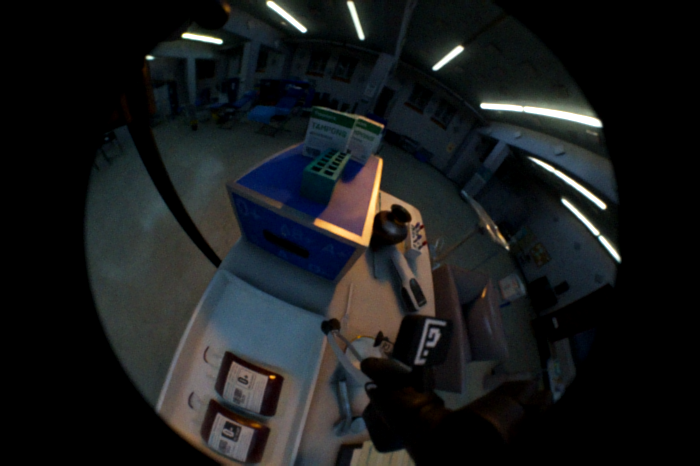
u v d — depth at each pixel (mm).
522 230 834
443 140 5702
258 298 282
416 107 5046
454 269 661
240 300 259
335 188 312
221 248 899
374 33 1728
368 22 1297
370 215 297
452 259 1939
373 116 2786
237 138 2145
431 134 5695
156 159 86
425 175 4561
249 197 223
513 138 2333
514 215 4566
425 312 419
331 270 338
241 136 2251
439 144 5933
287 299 318
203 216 961
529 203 4190
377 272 470
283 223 253
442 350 81
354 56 3511
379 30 1565
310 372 202
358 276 437
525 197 4497
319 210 257
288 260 364
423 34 1168
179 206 182
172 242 651
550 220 2760
